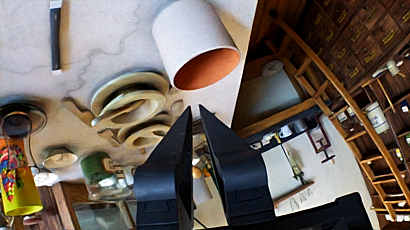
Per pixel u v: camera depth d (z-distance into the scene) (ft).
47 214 8.260
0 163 0.866
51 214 8.274
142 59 1.025
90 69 0.904
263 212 0.311
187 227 0.378
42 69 0.733
